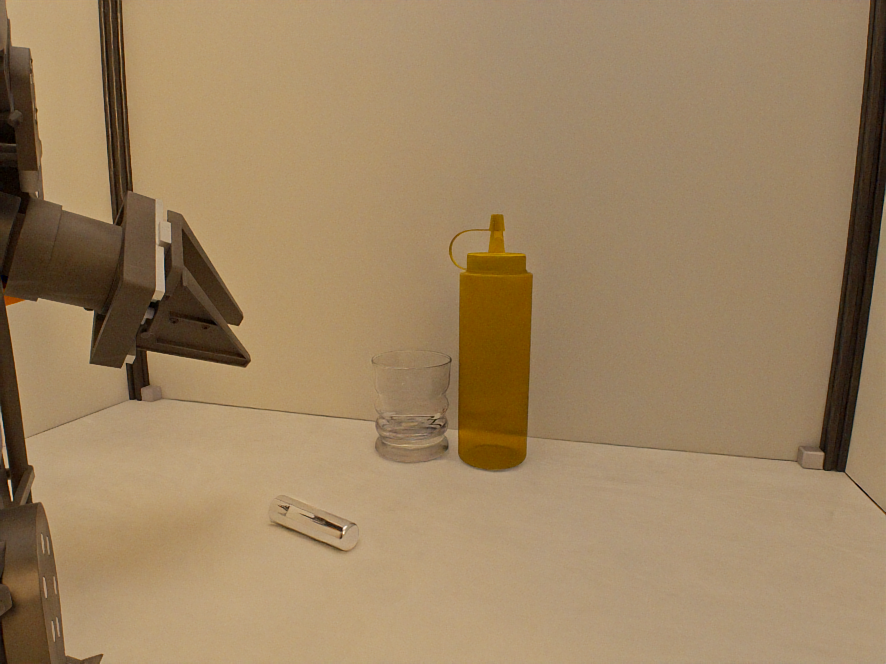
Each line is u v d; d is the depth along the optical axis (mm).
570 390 604
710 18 507
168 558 385
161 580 360
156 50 660
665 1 514
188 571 371
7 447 166
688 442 581
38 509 149
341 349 666
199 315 373
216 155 664
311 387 685
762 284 536
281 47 619
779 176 516
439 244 612
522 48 555
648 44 525
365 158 617
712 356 560
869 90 471
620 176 553
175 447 582
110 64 657
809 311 529
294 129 632
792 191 515
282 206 653
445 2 566
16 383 165
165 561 381
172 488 490
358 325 654
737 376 557
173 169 682
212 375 721
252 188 659
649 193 549
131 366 732
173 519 437
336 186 631
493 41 561
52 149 608
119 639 305
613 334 582
